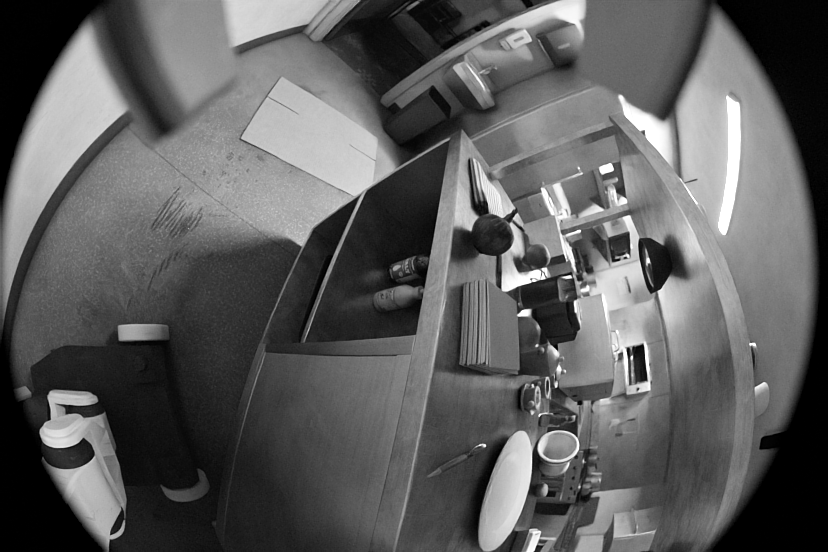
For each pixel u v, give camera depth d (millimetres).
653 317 2328
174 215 718
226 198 912
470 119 1760
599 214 671
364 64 1982
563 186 2328
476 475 304
